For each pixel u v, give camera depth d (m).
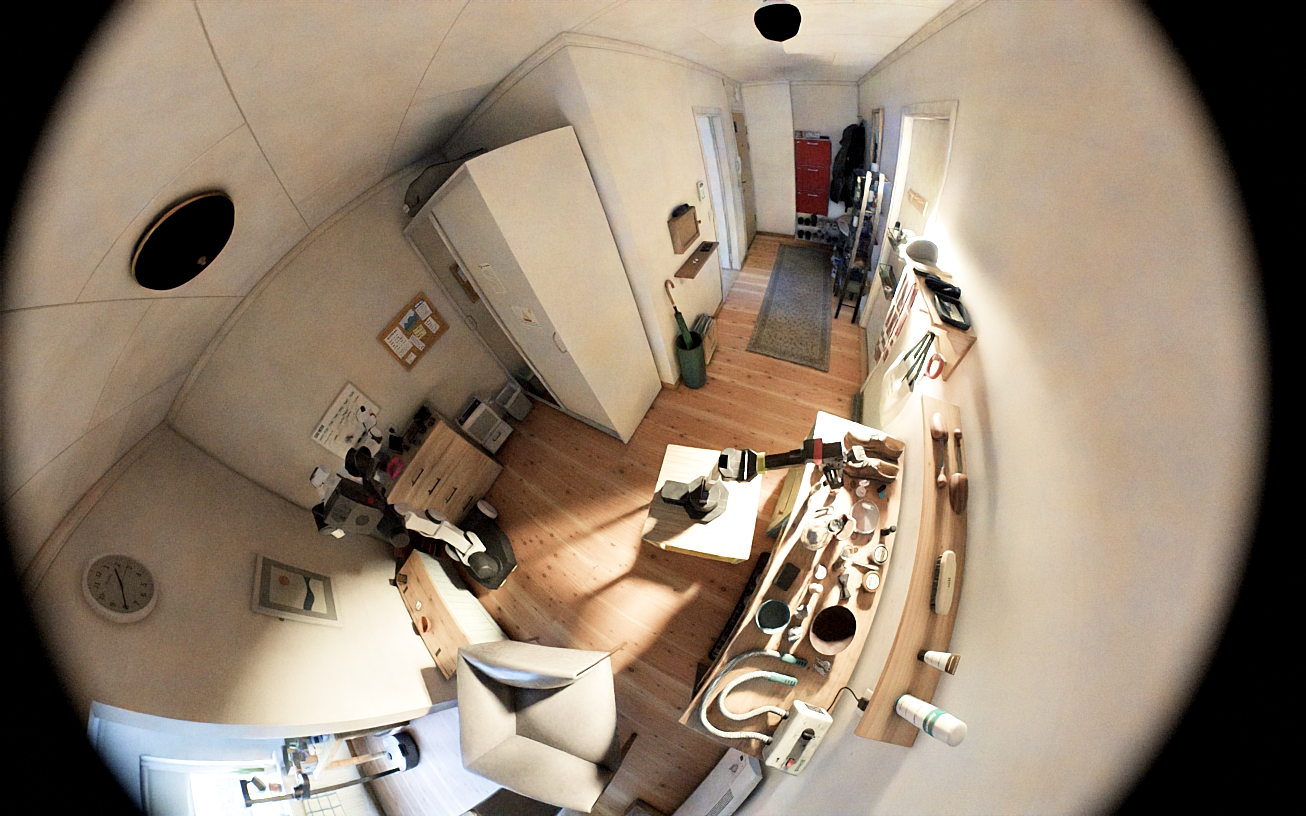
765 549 1.352
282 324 0.794
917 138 0.643
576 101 0.776
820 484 0.769
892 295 1.276
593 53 0.645
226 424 0.505
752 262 3.257
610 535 1.701
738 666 0.565
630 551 1.596
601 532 1.730
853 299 2.346
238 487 0.517
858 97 1.406
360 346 1.328
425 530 1.331
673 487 1.128
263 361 0.717
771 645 0.578
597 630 1.286
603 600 1.415
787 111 1.999
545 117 0.889
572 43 0.549
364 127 0.429
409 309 1.587
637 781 0.541
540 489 2.072
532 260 1.023
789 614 0.600
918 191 0.800
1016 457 0.211
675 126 1.292
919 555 0.344
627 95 0.901
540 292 1.112
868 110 1.233
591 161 1.036
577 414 2.355
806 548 0.753
